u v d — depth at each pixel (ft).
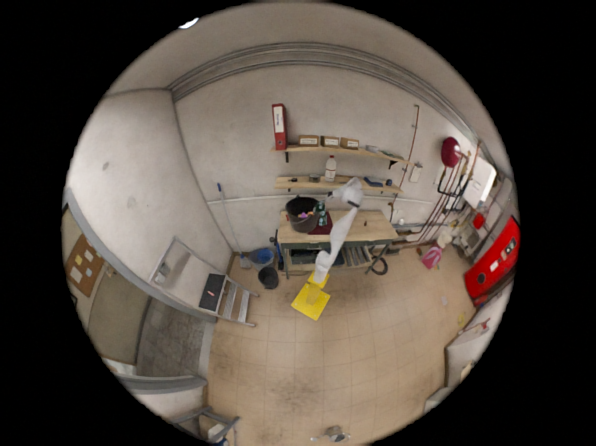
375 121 2.428
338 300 4.965
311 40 0.769
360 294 5.009
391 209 4.250
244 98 2.207
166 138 2.099
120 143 0.738
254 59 1.350
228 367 2.872
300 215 4.399
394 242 5.656
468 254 3.979
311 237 3.854
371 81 1.566
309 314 4.616
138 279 1.525
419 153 2.705
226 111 2.410
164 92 1.163
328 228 4.077
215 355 3.169
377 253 6.518
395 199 4.148
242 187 4.194
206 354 3.111
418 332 2.870
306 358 3.314
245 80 1.817
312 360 3.232
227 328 4.157
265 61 1.408
